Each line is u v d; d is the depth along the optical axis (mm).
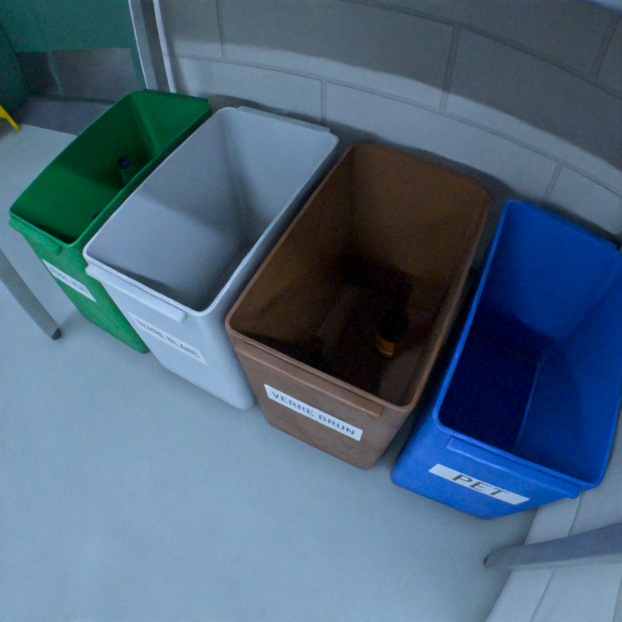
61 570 678
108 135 853
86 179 850
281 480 823
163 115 872
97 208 922
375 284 1007
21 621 604
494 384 911
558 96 613
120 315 808
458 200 712
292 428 801
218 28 819
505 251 744
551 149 709
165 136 928
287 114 959
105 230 635
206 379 815
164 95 823
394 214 811
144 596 676
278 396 660
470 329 966
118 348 968
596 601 372
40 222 770
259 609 682
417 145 868
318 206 681
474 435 855
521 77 626
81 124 1461
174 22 839
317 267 797
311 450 854
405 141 875
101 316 868
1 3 1215
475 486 593
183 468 830
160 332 703
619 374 502
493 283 821
